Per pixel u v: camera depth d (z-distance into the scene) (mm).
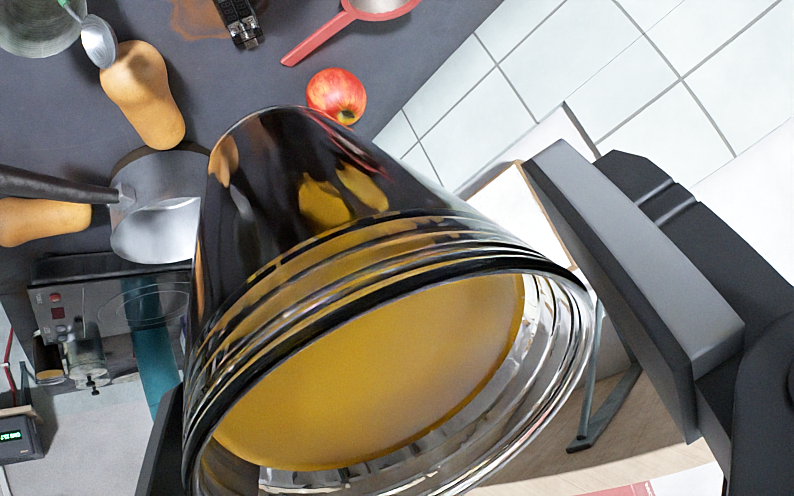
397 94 545
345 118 452
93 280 503
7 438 782
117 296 574
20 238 360
